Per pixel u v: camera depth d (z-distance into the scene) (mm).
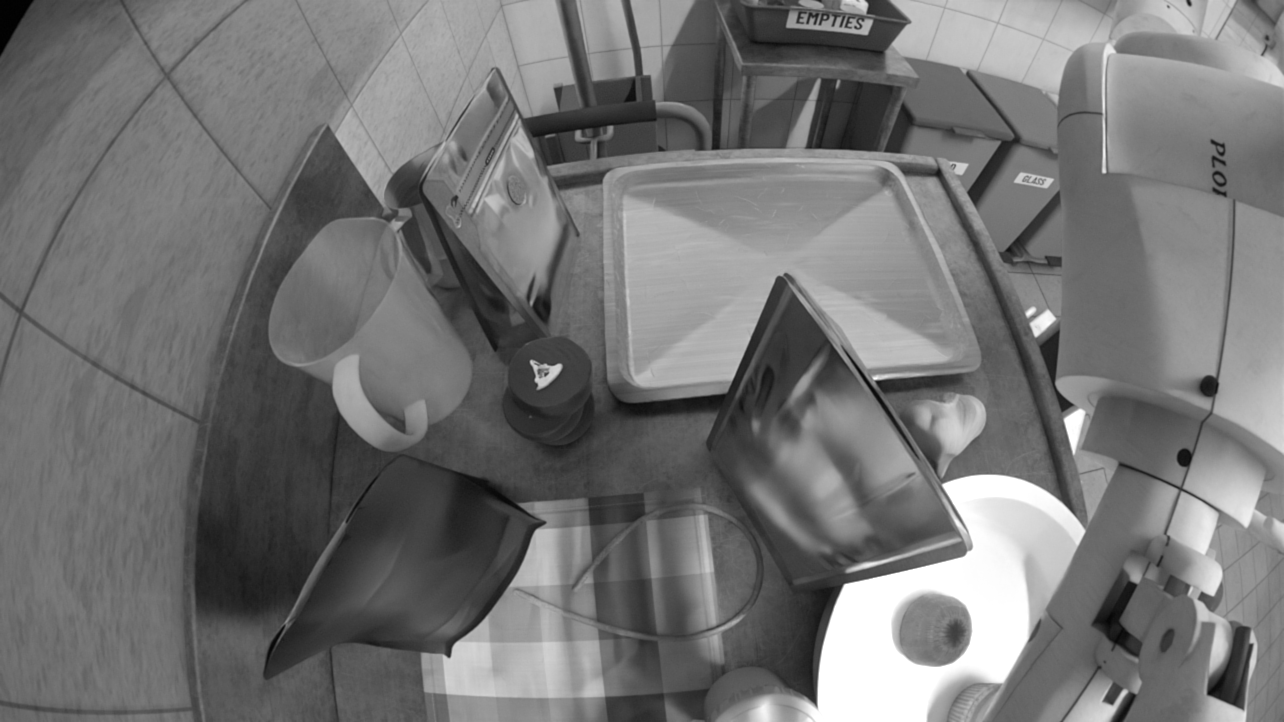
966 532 147
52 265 71
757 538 340
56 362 86
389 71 433
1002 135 898
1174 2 129
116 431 137
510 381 307
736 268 418
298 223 304
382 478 161
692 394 356
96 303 115
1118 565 65
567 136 931
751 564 334
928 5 863
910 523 169
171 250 176
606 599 325
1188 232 57
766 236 431
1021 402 375
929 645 275
